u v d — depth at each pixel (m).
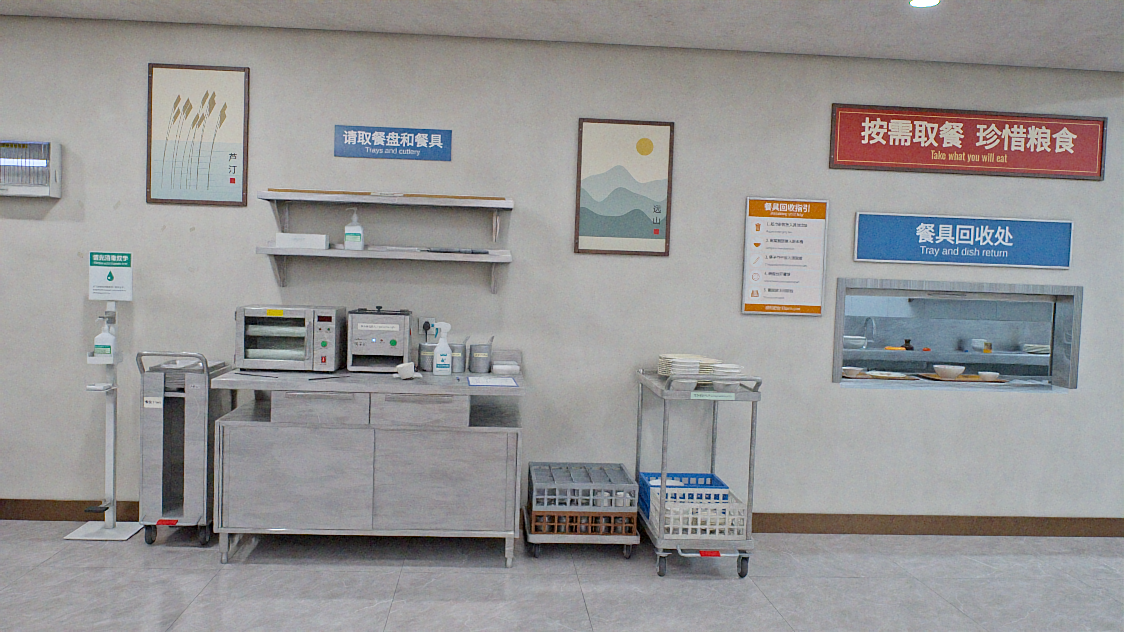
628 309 4.969
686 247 4.972
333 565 4.285
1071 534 5.187
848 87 4.985
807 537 5.013
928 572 4.478
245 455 4.211
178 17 4.640
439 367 4.592
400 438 4.277
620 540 4.449
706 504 4.293
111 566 4.155
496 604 3.866
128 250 4.783
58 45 4.707
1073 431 5.169
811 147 4.988
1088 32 4.320
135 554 4.334
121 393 4.818
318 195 4.576
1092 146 5.082
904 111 5.002
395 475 4.285
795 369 5.046
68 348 4.788
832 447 5.082
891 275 5.054
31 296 4.763
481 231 4.896
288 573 4.153
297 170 4.818
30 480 4.810
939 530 5.134
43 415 4.798
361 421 4.213
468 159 4.873
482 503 4.318
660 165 4.931
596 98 4.900
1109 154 5.100
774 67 4.953
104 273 4.608
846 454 5.089
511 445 4.328
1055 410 5.155
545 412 4.968
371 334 4.615
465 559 4.442
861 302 7.409
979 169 5.046
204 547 4.478
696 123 4.941
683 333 4.995
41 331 4.775
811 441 5.072
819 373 5.056
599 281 4.951
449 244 4.889
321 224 4.840
